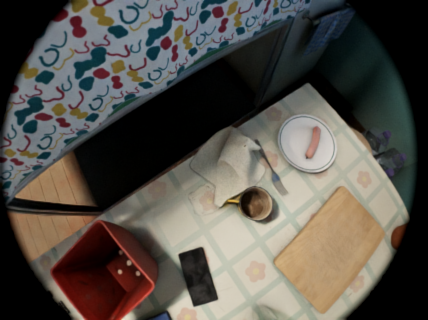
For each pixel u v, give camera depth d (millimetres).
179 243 518
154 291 481
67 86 325
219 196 544
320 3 729
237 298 471
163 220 536
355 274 454
